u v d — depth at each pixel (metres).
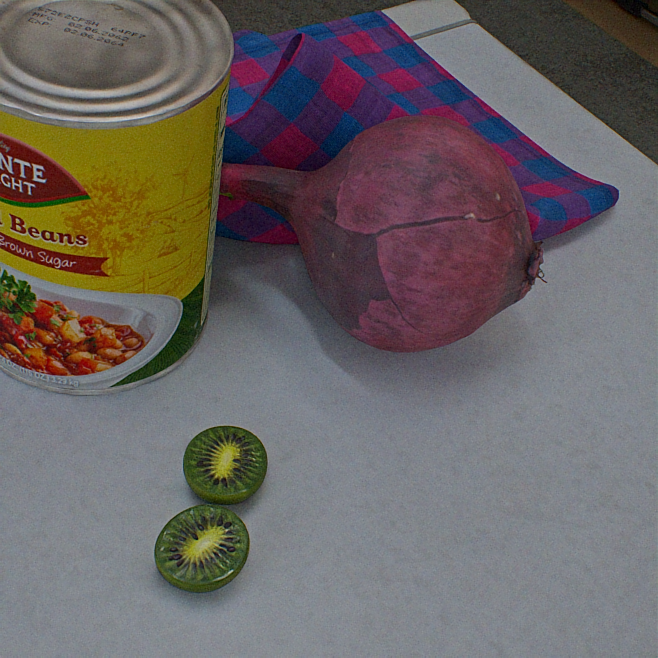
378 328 0.348
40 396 0.348
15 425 0.339
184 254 0.329
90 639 0.297
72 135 0.281
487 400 0.372
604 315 0.408
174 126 0.291
